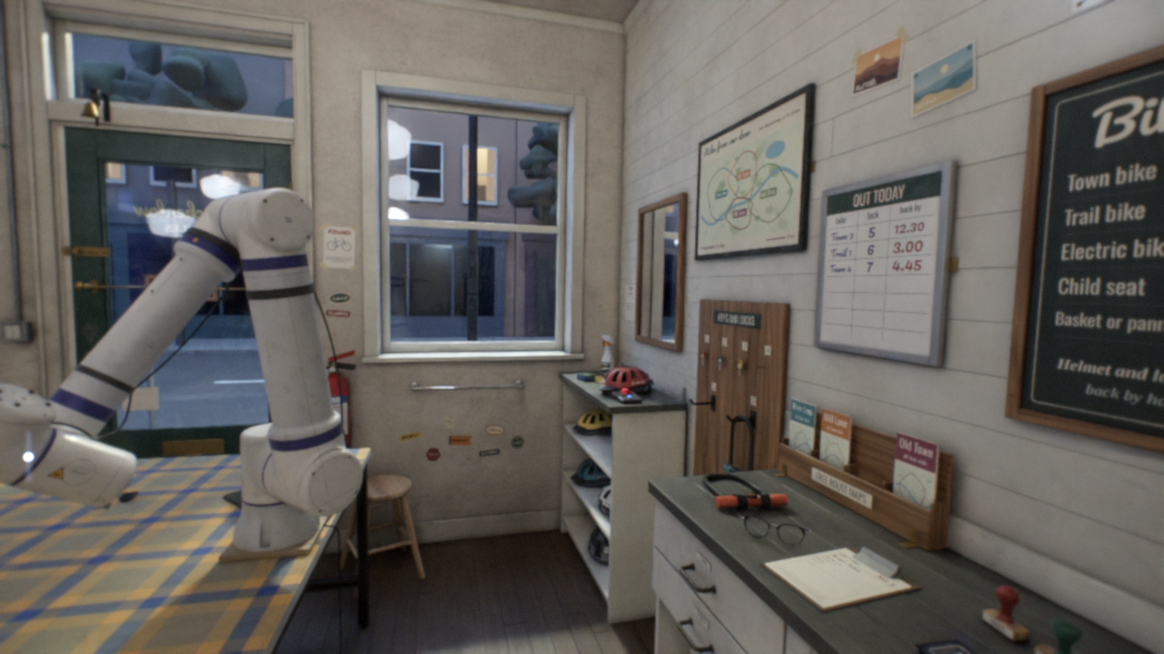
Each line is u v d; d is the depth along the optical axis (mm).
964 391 1088
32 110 2298
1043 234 935
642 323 2728
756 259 1787
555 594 2445
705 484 1415
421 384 2843
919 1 1187
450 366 2877
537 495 3067
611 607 2231
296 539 1326
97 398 998
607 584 2358
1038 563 937
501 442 2986
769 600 940
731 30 1935
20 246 2337
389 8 2658
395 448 2833
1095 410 862
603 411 2850
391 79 2672
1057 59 925
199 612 1074
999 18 1020
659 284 2523
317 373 1203
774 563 1022
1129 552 831
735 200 1884
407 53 2696
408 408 2835
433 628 2186
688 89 2261
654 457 2230
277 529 1304
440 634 2149
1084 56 887
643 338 2681
